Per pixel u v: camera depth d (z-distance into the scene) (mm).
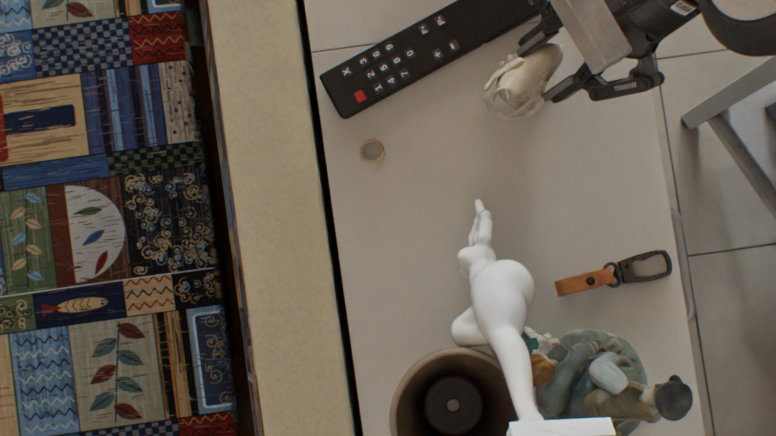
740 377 1783
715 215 1800
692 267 1794
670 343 998
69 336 1334
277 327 977
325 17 1017
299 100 991
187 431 1329
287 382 974
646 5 836
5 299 1337
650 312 999
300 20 1065
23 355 1332
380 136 1010
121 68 1358
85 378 1331
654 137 1010
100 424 1327
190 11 1440
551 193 1006
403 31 997
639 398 829
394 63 993
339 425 972
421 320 999
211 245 1353
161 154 1352
